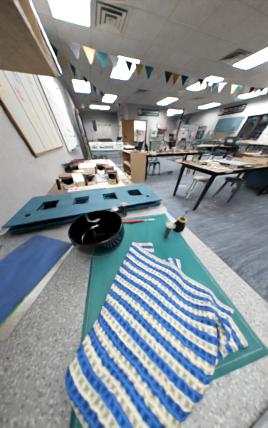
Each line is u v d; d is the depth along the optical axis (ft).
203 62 8.726
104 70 9.821
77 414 0.366
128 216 1.395
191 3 4.893
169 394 0.390
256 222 4.760
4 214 1.284
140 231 1.168
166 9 5.126
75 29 6.094
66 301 0.671
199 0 4.785
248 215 5.187
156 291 0.654
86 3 4.889
